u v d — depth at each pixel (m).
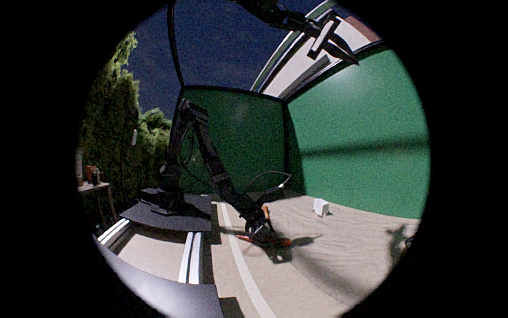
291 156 0.998
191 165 0.780
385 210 0.208
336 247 0.191
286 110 1.052
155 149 3.135
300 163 0.881
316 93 0.663
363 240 0.158
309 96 0.738
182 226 0.257
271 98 1.019
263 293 0.099
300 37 0.904
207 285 0.085
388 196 0.211
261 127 0.983
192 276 0.099
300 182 0.869
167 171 0.358
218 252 0.224
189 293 0.055
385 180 0.245
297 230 0.336
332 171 0.584
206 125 0.328
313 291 0.077
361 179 0.388
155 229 0.237
